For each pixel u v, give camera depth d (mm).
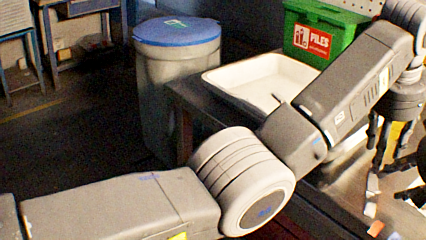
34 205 255
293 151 343
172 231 288
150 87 2934
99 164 2048
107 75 3130
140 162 2085
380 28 376
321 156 372
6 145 2147
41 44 3071
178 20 1632
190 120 1076
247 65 1029
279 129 360
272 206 347
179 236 300
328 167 707
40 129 2340
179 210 294
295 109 379
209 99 946
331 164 715
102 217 264
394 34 363
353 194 633
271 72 1093
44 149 2141
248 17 3760
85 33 3414
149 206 286
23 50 3029
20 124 2384
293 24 1160
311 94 374
